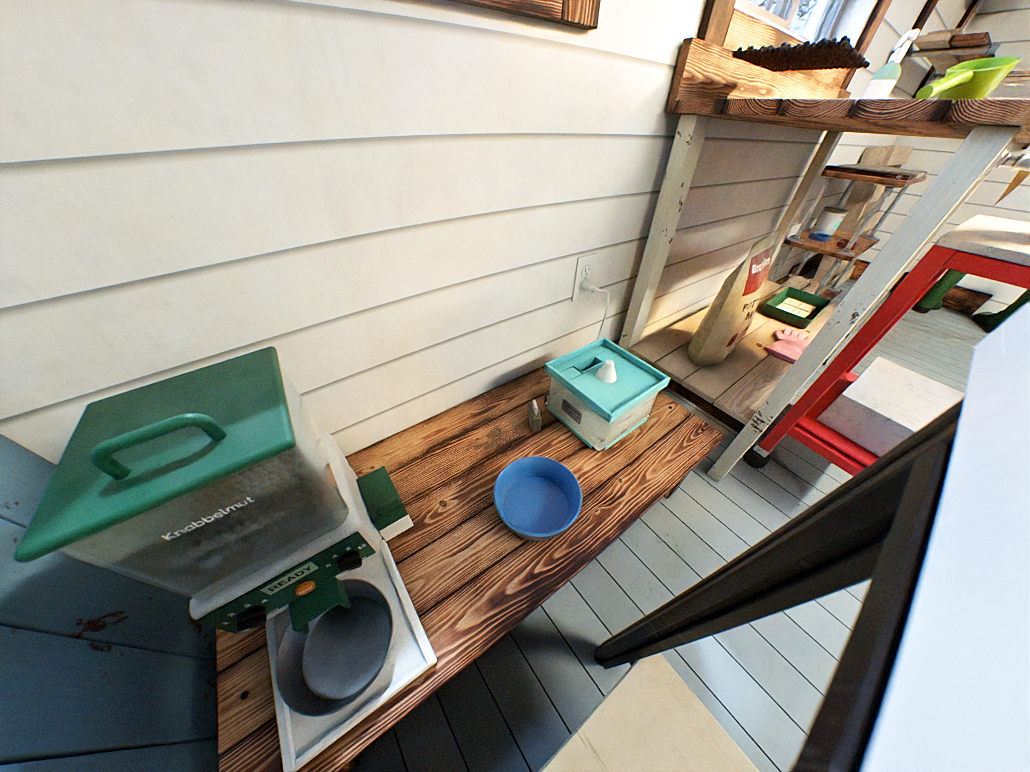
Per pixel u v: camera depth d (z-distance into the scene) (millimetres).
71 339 317
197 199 318
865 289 494
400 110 378
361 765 488
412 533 528
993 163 493
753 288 765
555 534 477
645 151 654
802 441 787
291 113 323
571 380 662
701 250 1061
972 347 1487
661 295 1073
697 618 290
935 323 1677
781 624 636
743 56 514
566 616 658
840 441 741
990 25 1367
